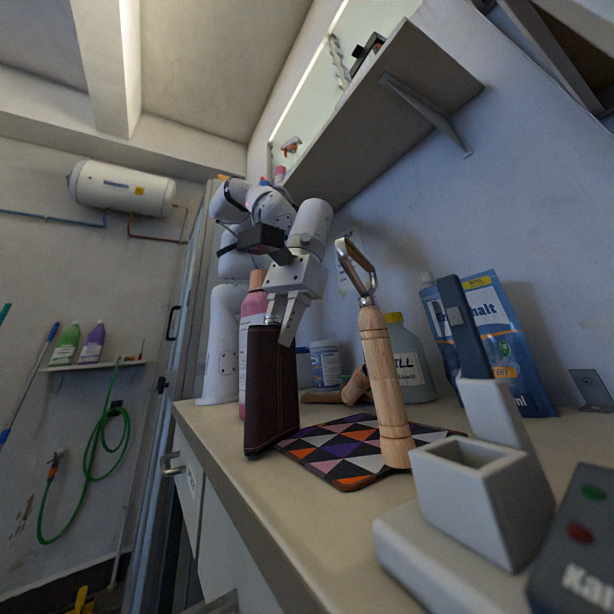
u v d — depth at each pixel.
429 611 0.093
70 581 1.132
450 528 0.105
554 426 0.261
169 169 2.304
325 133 0.585
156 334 1.741
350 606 0.098
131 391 1.539
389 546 0.110
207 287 0.944
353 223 0.815
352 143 0.621
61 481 1.254
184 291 1.174
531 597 0.071
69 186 1.654
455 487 0.106
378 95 0.508
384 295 0.645
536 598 0.070
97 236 1.848
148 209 1.894
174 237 2.130
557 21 0.262
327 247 0.925
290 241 0.424
